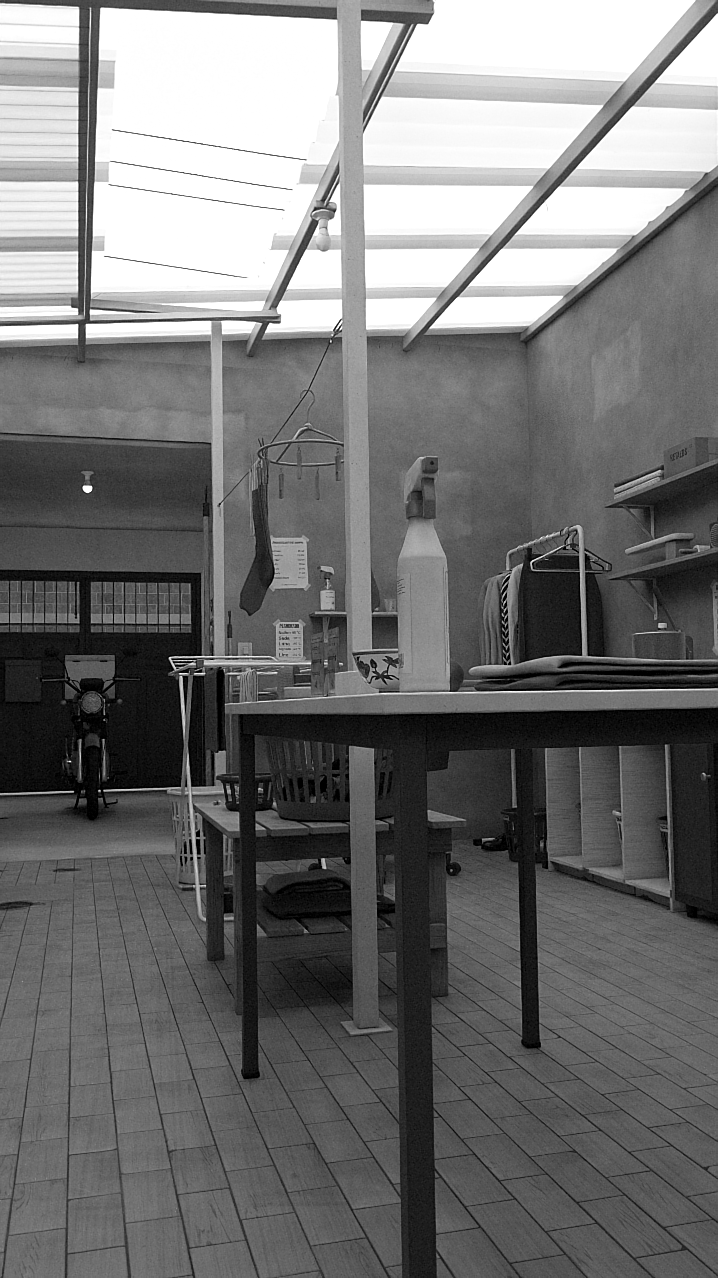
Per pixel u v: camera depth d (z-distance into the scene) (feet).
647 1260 4.624
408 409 19.878
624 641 16.924
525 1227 4.944
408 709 3.550
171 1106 6.550
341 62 8.498
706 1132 6.003
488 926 11.787
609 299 17.381
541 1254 4.695
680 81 11.998
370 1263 4.646
